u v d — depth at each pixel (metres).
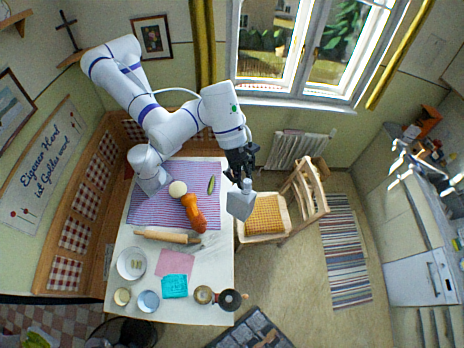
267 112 1.522
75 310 1.282
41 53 0.711
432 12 0.615
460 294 0.604
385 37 0.908
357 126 1.582
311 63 1.162
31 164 0.754
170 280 0.892
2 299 0.473
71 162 1.089
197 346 1.214
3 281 0.510
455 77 0.822
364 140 1.739
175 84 1.302
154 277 0.906
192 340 1.242
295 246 1.717
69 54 0.930
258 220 1.372
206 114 0.528
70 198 1.035
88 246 1.184
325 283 1.493
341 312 1.322
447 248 0.791
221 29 0.970
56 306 1.269
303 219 1.166
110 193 1.542
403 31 0.789
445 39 0.717
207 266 0.951
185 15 0.892
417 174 1.127
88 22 0.845
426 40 0.780
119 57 0.685
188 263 0.955
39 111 0.782
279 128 1.673
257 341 1.137
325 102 1.474
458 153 1.008
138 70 0.780
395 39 0.852
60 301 0.838
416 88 1.121
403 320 1.024
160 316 0.791
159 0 0.806
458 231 0.802
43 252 0.778
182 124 0.538
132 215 1.108
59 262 0.858
